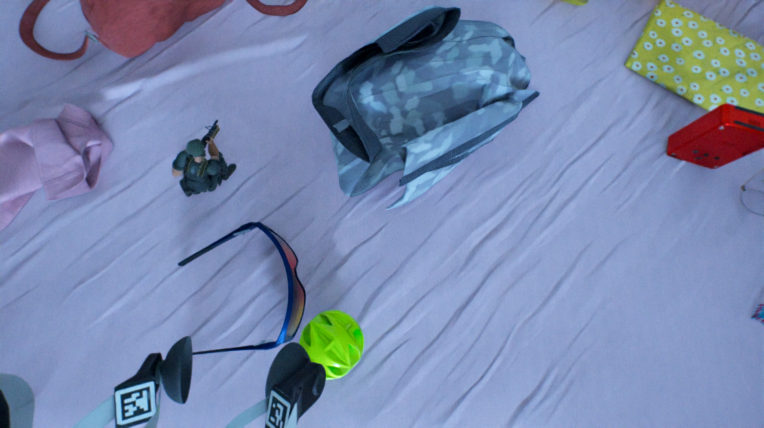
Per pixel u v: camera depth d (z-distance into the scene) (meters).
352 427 0.461
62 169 0.523
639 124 0.597
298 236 0.524
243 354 0.479
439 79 0.544
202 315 0.491
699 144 0.536
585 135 0.587
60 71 0.586
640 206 0.558
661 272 0.530
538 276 0.522
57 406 0.455
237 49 0.602
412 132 0.560
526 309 0.508
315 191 0.545
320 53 0.610
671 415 0.477
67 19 0.615
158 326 0.485
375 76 0.554
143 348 0.478
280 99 0.587
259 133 0.570
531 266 0.525
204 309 0.493
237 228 0.484
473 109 0.566
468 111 0.565
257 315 0.493
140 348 0.477
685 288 0.525
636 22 0.655
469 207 0.546
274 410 0.211
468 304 0.506
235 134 0.568
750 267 0.536
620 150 0.583
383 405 0.468
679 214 0.556
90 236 0.515
